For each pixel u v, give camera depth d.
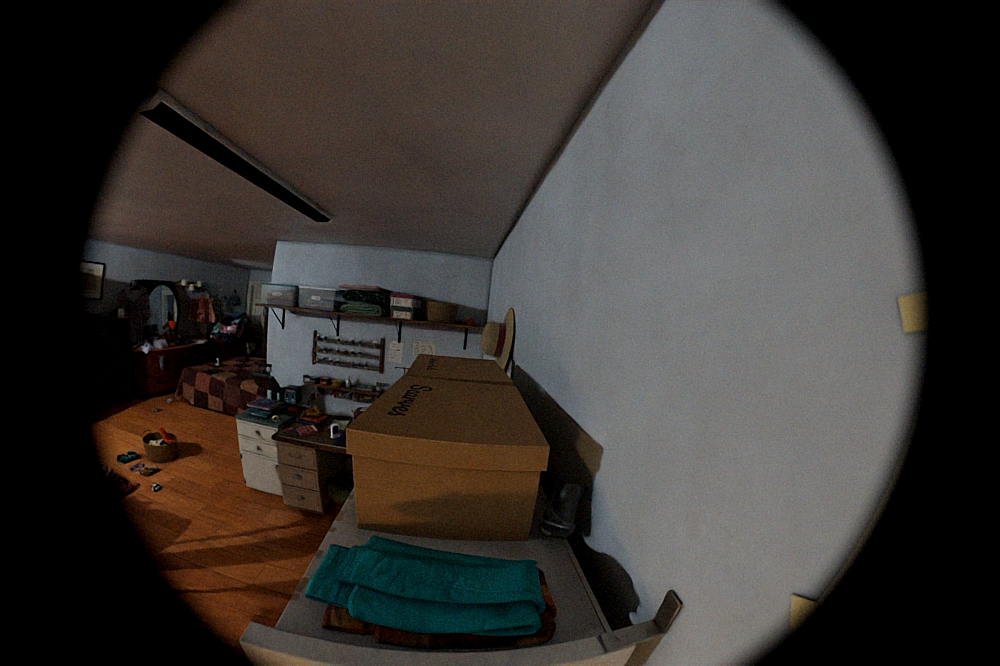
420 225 1.672
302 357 2.336
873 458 0.074
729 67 0.166
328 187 1.089
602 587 0.284
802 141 0.119
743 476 0.155
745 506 0.145
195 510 1.345
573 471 0.452
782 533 0.111
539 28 0.346
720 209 0.205
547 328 0.713
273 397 2.170
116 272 2.165
